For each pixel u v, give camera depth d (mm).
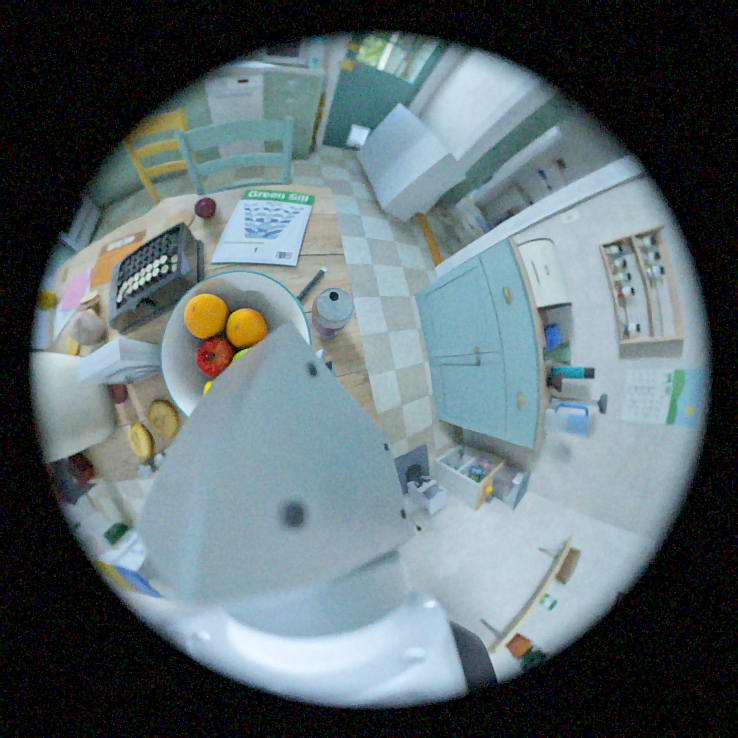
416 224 1395
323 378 66
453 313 1006
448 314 1049
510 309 644
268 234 273
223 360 201
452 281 934
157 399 185
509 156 682
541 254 469
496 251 601
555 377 561
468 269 793
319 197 317
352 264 1128
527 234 620
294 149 718
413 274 1344
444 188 887
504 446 1136
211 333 186
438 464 1351
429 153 616
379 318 1209
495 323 744
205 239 216
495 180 1438
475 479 1130
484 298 763
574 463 564
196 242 190
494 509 883
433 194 965
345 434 62
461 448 1504
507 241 539
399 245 1297
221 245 232
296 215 294
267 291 235
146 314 158
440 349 1195
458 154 652
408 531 67
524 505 778
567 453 624
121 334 132
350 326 356
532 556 396
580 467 519
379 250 1217
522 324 606
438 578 522
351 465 54
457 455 1466
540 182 1089
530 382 619
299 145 693
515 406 711
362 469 60
